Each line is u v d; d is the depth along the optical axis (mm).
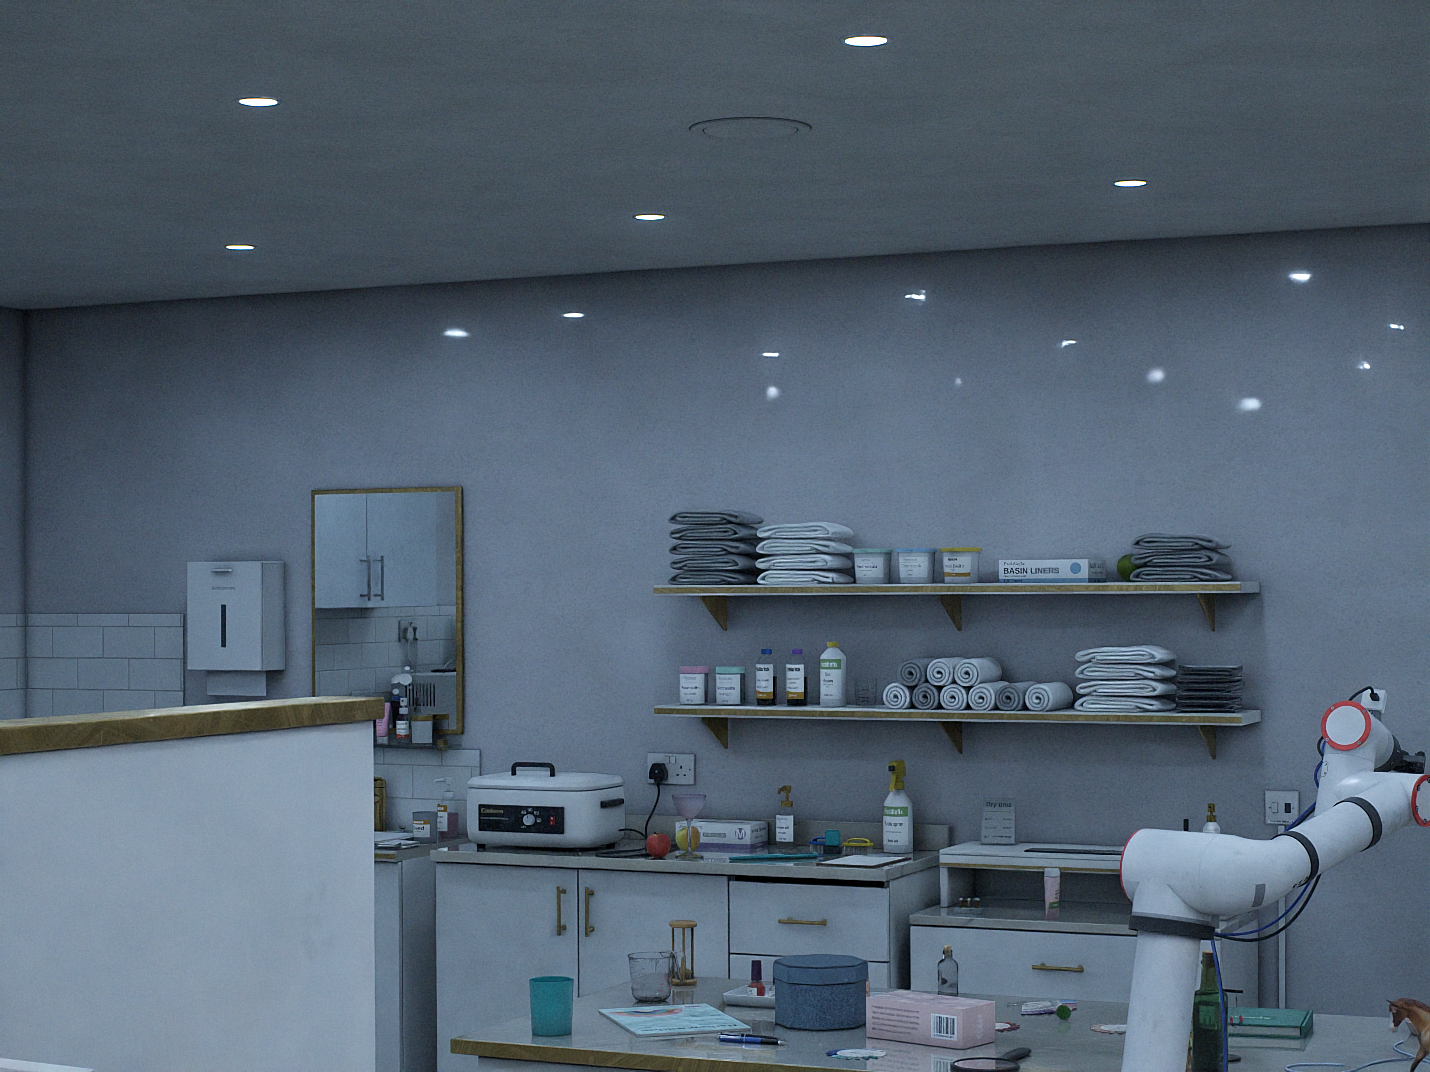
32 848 1882
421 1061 7154
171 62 4348
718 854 6818
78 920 1929
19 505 8160
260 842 2152
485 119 4912
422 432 7580
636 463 7289
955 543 6895
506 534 7459
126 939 1983
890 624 6968
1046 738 6783
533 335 7431
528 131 5046
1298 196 5945
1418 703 6387
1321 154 5359
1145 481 6682
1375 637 6433
